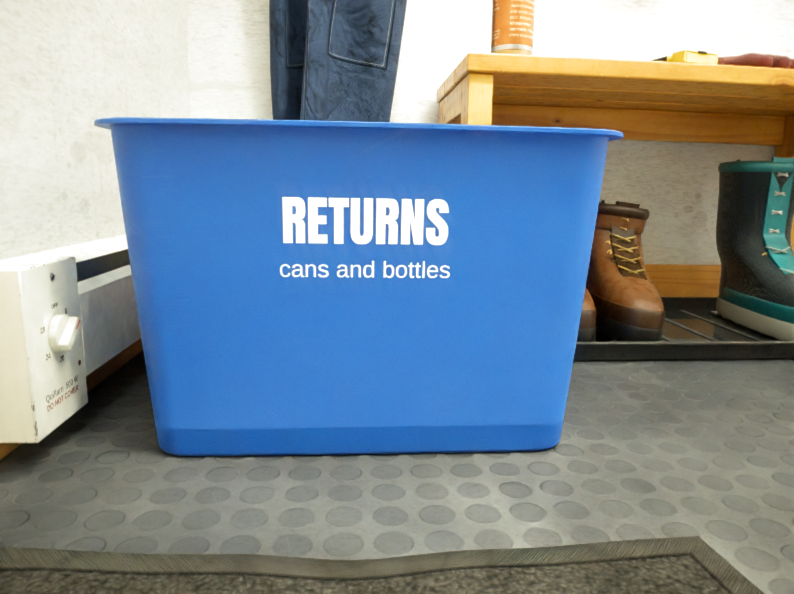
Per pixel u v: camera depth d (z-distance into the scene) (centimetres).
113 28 79.8
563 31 120.7
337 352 52.4
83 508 45.0
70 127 68.1
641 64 88.5
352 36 113.0
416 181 49.2
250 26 116.1
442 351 53.1
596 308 99.4
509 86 99.0
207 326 51.0
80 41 70.1
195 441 53.5
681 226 130.5
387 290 51.3
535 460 55.0
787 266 101.9
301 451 54.5
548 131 47.8
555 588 35.7
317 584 35.8
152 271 49.5
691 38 122.9
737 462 54.9
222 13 115.2
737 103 109.3
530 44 89.8
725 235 112.1
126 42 84.5
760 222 106.4
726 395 73.5
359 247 50.2
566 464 54.2
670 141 123.9
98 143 75.8
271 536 42.2
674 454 56.5
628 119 121.1
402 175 49.0
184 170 47.6
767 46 124.3
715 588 35.6
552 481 51.0
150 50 94.7
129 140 46.8
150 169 47.4
